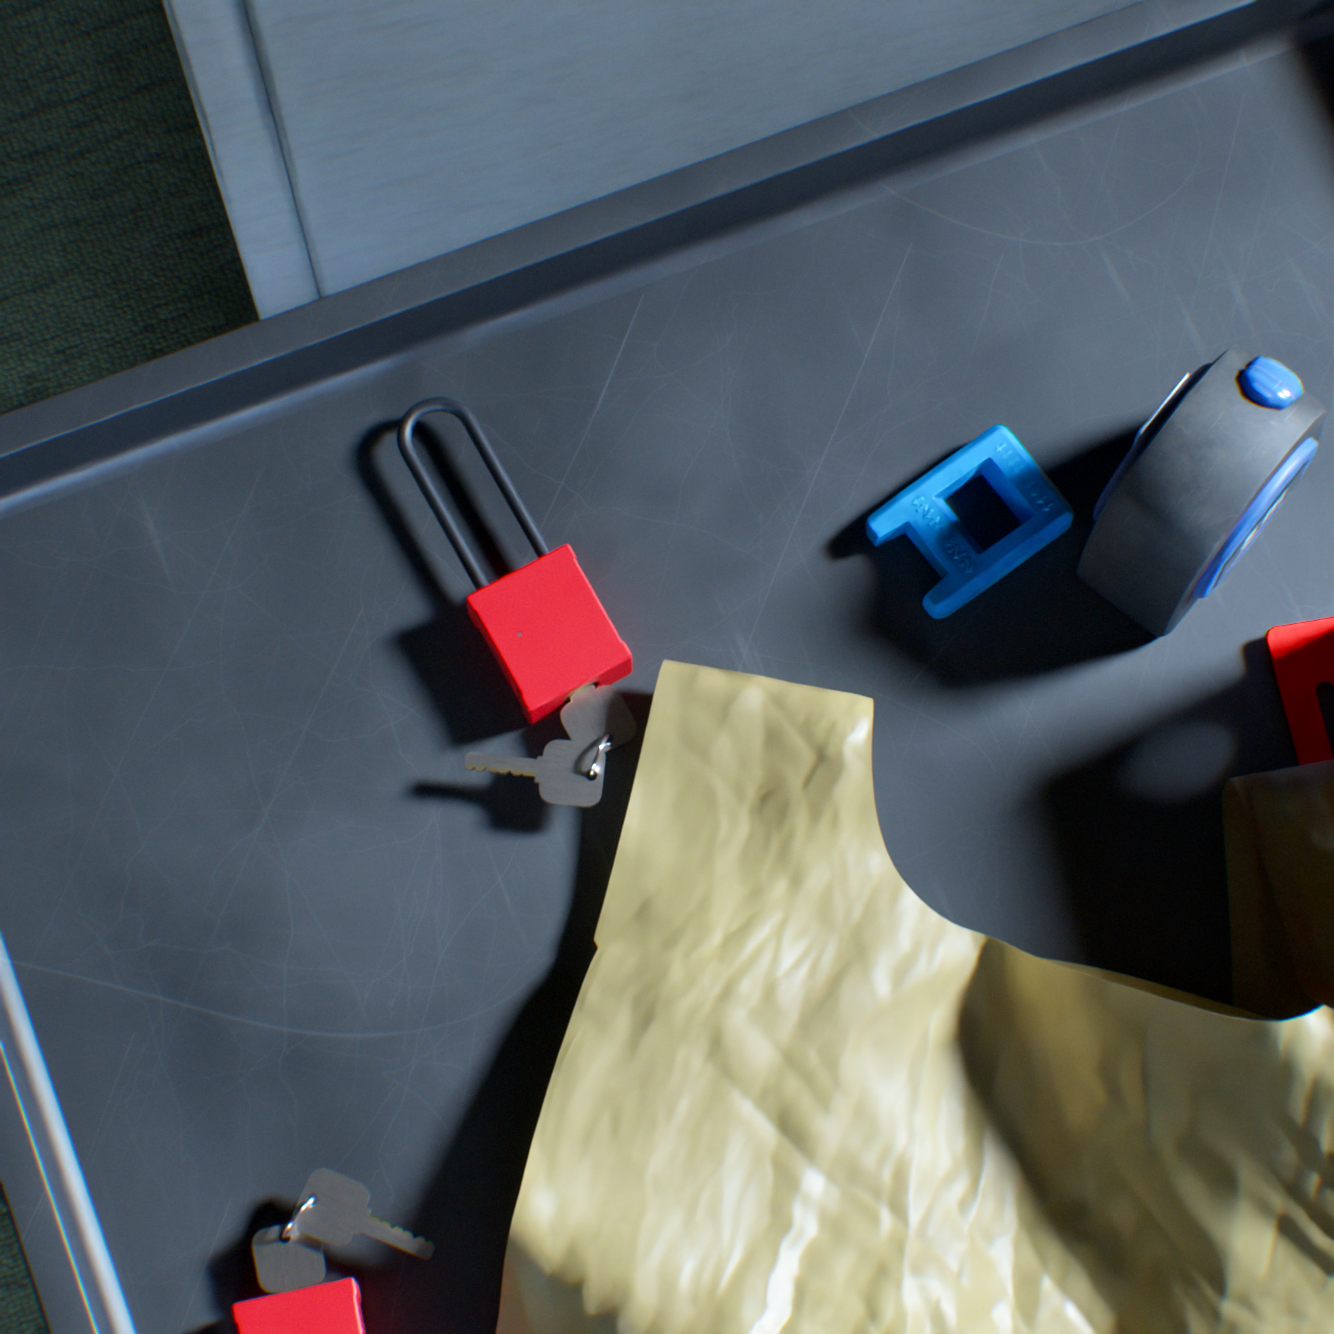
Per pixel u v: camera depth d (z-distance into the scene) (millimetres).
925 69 1357
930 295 1039
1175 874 990
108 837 994
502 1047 977
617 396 1031
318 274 1384
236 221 1322
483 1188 966
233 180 1289
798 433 1027
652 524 1020
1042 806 996
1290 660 1003
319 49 1210
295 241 1352
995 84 1025
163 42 2009
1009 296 1039
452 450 1026
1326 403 1029
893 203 1047
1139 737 1001
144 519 1021
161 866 992
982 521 1019
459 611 1012
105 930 987
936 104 1023
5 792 998
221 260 1971
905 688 1006
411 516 1021
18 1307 1810
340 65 1225
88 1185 967
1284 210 1046
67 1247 933
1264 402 959
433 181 1332
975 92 1024
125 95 1999
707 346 1035
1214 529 955
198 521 1020
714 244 1042
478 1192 966
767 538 1018
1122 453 1025
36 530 1020
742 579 1015
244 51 1200
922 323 1037
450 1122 971
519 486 1023
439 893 989
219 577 1016
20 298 1965
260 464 1025
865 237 1044
